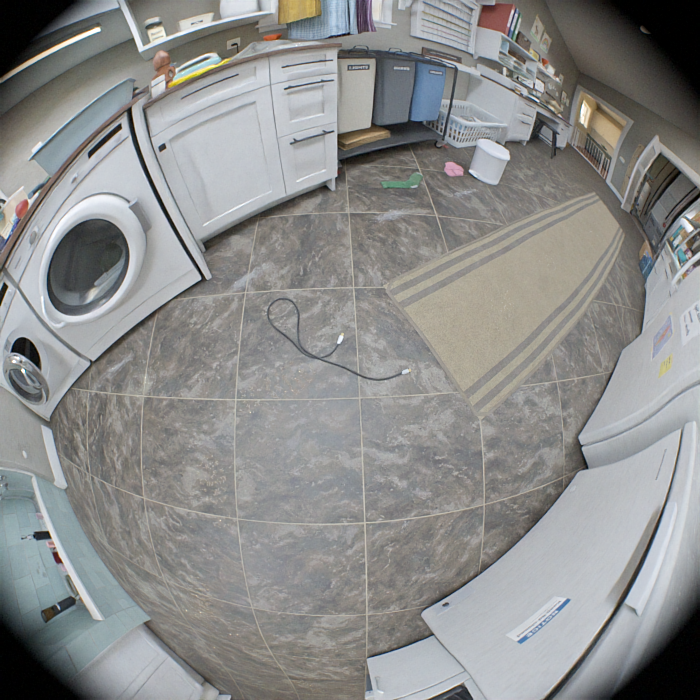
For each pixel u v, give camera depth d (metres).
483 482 0.880
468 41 0.582
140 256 0.774
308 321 1.085
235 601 0.688
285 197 1.297
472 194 1.380
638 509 0.160
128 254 0.738
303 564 0.780
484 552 0.776
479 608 0.471
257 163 0.964
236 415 0.961
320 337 1.064
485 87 1.265
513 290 1.150
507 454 0.912
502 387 0.997
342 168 1.420
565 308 1.130
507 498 0.851
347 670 0.468
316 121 0.902
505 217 1.328
